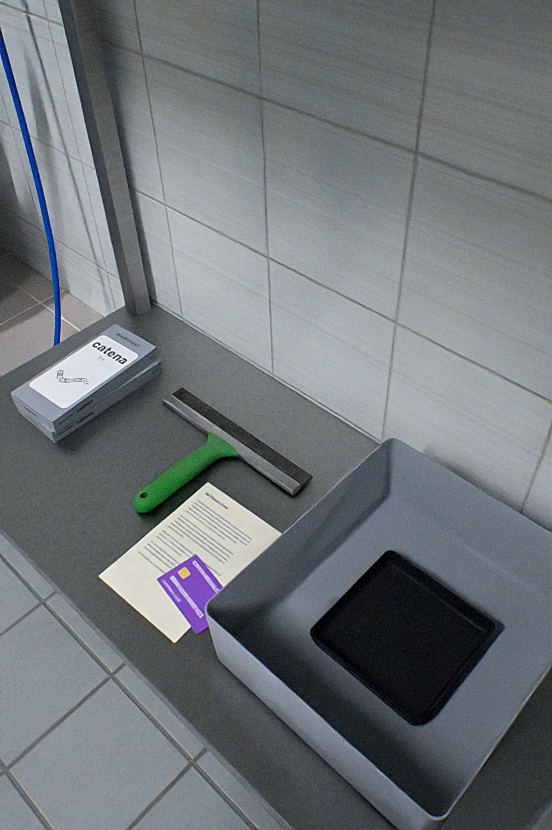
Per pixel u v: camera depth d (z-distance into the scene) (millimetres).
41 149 1165
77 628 986
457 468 864
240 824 811
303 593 788
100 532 855
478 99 587
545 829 302
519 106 566
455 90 597
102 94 910
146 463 930
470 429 811
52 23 951
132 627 767
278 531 849
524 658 729
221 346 1091
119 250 1069
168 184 965
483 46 560
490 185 623
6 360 1266
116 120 969
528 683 711
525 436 757
